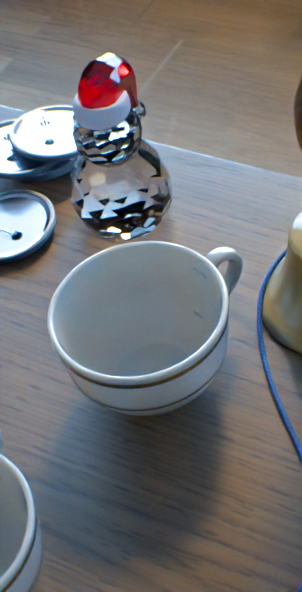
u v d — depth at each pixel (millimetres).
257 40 1983
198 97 1904
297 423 550
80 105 595
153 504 533
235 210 653
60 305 553
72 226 667
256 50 1964
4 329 622
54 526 534
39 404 584
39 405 583
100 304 580
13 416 581
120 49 2030
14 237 667
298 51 1944
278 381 569
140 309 588
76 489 546
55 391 588
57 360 601
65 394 585
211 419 560
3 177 680
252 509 523
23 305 631
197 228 649
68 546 526
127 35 2055
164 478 542
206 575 504
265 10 2039
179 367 509
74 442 564
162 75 1959
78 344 571
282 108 1851
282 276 582
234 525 519
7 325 623
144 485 541
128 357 586
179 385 520
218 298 548
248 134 1822
